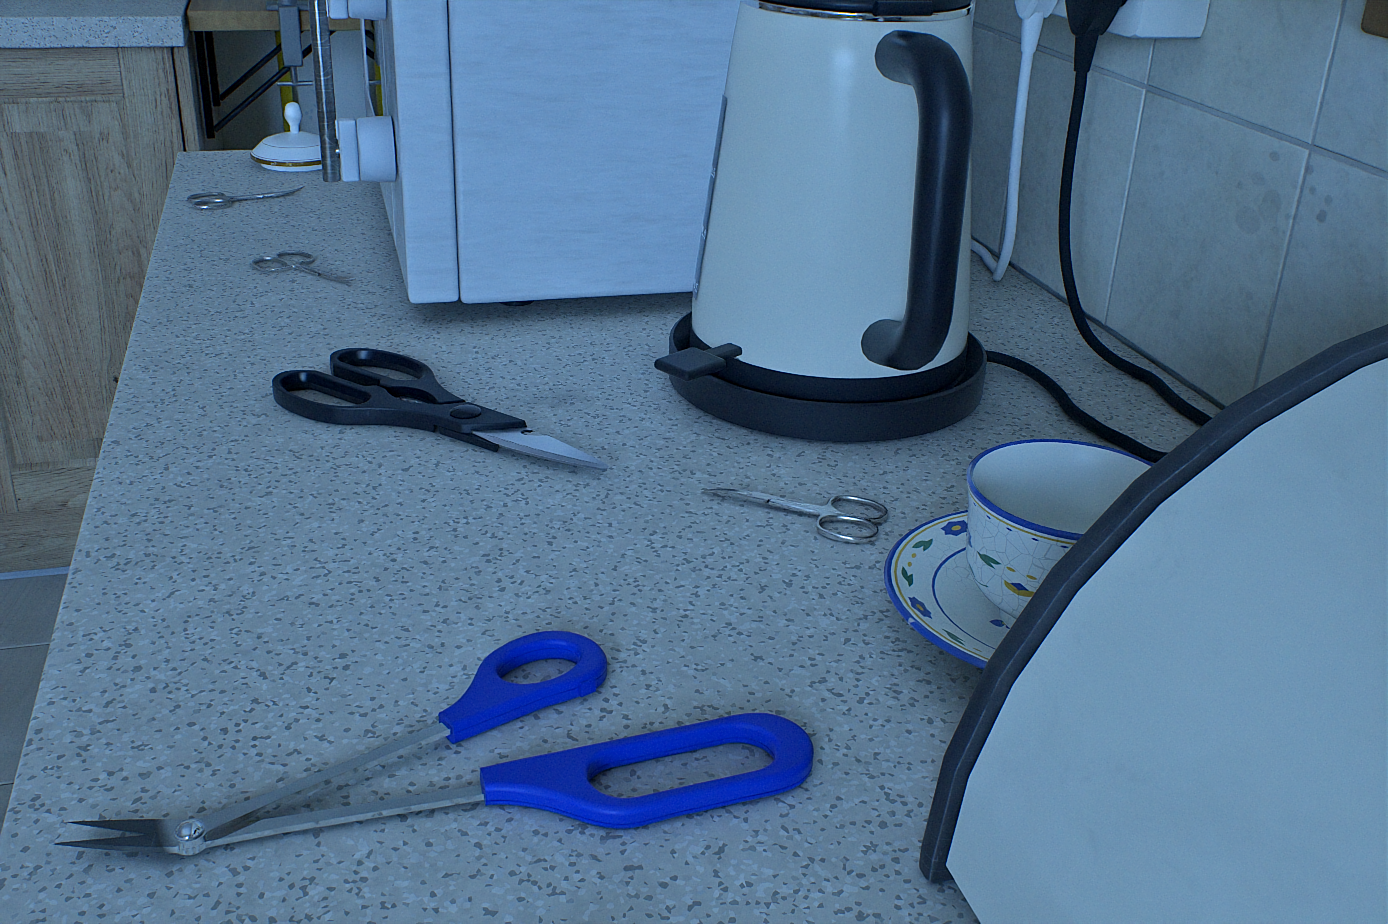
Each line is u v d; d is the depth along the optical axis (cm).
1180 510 38.0
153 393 74.9
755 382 73.2
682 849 44.3
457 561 60.0
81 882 42.0
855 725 50.5
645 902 42.1
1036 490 57.9
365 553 60.4
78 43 185.5
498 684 50.4
